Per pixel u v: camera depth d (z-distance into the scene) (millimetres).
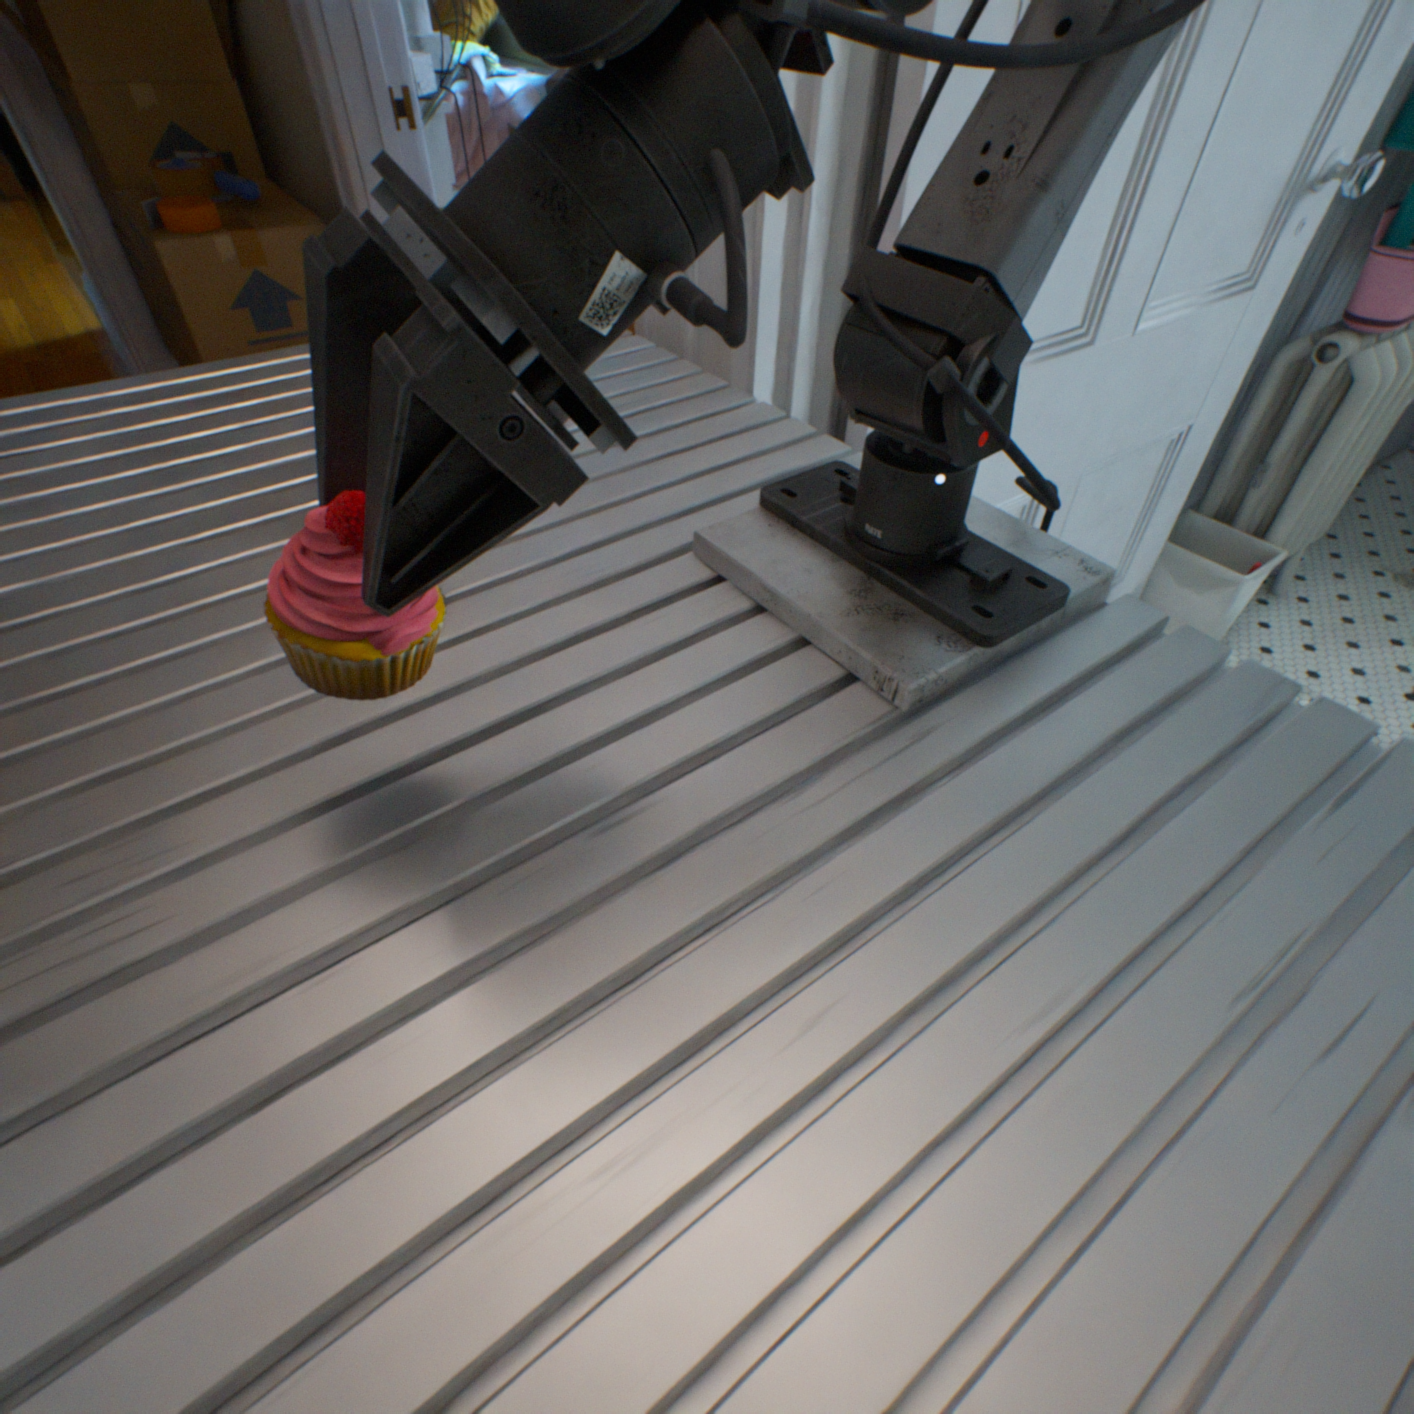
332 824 368
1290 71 1094
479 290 230
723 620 482
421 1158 270
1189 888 350
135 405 674
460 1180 265
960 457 416
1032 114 365
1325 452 1682
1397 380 1654
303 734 408
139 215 1651
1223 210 1185
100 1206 261
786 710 433
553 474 271
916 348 374
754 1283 246
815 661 454
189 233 1574
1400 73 1422
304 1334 243
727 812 378
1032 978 319
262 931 329
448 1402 236
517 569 516
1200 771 405
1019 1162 271
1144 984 318
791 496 537
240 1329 238
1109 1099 286
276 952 322
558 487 276
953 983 330
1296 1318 244
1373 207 1643
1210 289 1277
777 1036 301
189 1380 230
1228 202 1181
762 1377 231
